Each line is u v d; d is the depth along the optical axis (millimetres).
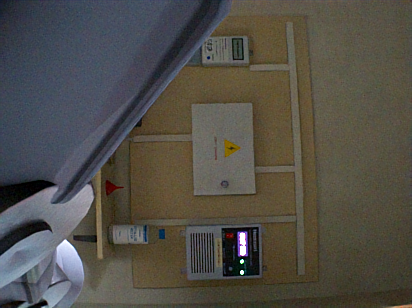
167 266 2479
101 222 2181
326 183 2550
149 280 2469
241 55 2542
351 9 2665
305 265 2484
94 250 2500
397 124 2590
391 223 2527
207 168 2450
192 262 2365
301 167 2524
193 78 2592
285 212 2515
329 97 2603
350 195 2543
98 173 2206
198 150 2460
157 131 2558
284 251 2492
